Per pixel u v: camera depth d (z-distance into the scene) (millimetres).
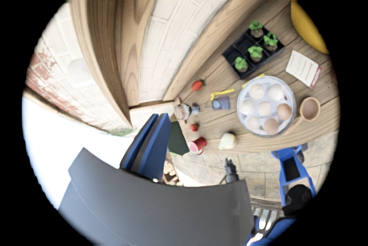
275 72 124
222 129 364
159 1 83
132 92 377
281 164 151
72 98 176
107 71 104
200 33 236
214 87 359
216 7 115
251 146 237
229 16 119
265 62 131
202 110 460
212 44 250
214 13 142
